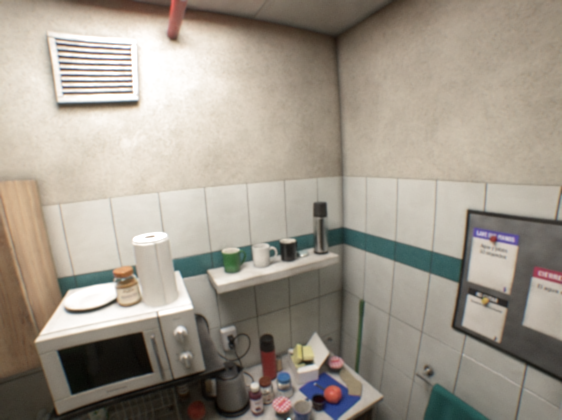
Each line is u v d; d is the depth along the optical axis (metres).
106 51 0.875
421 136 1.014
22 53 0.783
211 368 0.875
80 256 0.962
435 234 1.017
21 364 0.689
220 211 1.209
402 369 1.232
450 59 0.841
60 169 0.890
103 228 0.992
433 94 0.929
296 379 1.296
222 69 1.112
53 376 0.633
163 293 0.807
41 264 0.807
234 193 1.227
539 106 0.649
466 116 0.833
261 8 1.041
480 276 0.848
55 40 0.801
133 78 0.934
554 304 0.664
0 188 0.630
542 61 0.633
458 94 0.842
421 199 1.059
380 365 1.377
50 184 0.881
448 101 0.881
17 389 0.912
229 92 1.145
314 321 1.567
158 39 0.970
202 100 1.098
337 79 1.392
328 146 1.427
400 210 1.168
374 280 1.371
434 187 0.995
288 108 1.287
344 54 1.318
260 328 1.401
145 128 1.013
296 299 1.478
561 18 0.599
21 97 0.799
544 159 0.656
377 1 1.000
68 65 0.832
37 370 0.933
